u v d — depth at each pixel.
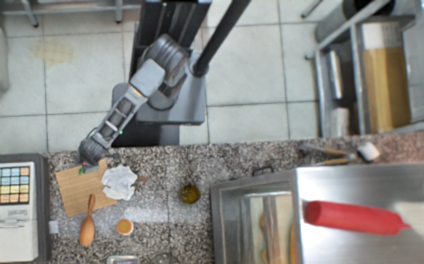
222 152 1.301
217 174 1.296
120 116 0.902
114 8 2.135
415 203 0.669
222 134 2.267
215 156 1.300
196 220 1.284
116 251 1.276
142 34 1.201
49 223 1.244
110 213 1.286
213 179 1.294
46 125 2.272
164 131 2.012
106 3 2.119
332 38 2.008
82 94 2.285
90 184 1.288
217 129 2.269
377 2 1.665
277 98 2.283
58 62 2.300
